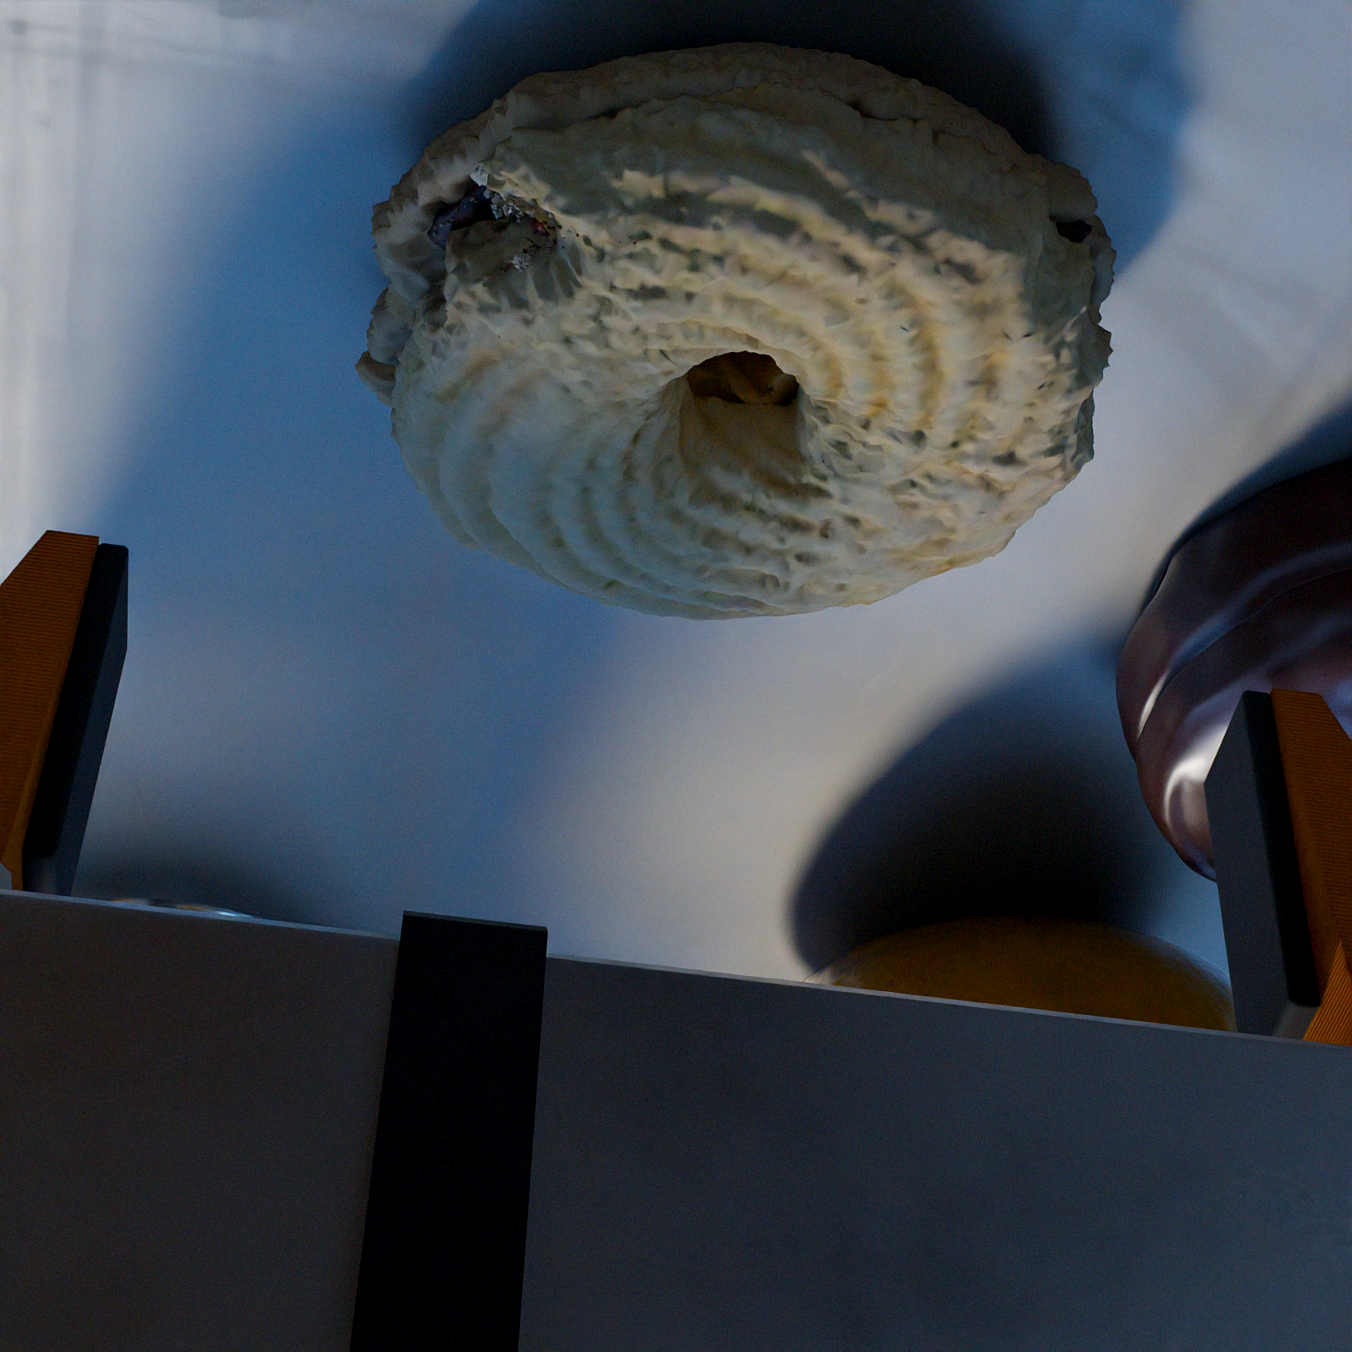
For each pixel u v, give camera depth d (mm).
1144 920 333
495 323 207
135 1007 127
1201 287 233
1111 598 273
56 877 169
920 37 207
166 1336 116
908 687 286
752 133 196
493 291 206
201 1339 117
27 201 218
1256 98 214
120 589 183
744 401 229
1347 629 248
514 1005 130
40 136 212
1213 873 283
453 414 218
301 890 318
